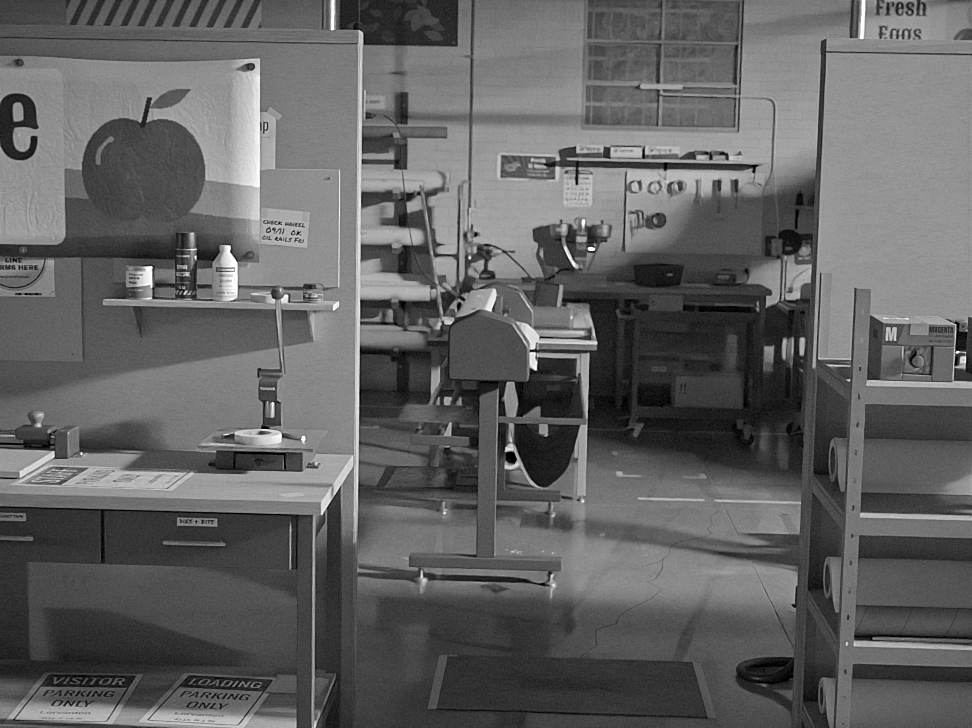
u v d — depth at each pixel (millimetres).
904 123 4971
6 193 5090
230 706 4846
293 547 4516
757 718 5489
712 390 10754
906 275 5027
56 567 5248
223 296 5009
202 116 5038
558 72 12576
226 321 5128
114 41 5033
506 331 6862
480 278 12568
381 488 7583
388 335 12477
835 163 4994
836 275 5036
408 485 7649
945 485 4858
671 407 10672
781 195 12625
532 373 12577
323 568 5214
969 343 4750
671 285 12270
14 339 5155
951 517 4511
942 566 4964
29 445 5148
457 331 6870
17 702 4847
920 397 4442
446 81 12618
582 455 8875
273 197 5067
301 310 5114
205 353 5143
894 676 5185
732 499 9031
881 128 4975
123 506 4479
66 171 5072
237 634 5253
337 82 5022
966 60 4940
